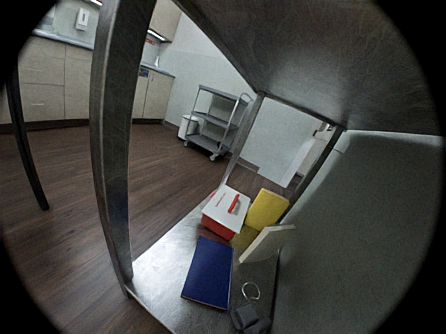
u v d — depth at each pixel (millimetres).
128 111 131
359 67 148
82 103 1201
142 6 84
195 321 280
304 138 1564
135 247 563
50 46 718
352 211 345
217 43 260
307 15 113
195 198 1029
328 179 591
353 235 296
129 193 829
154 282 333
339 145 625
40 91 817
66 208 554
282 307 377
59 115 1050
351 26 95
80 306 296
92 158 141
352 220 327
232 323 297
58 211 520
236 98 1374
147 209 780
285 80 362
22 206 433
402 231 175
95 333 257
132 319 335
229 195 715
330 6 87
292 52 205
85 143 1093
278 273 554
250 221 667
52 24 837
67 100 1057
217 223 543
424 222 141
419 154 192
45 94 863
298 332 252
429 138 175
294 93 445
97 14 1127
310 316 259
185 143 1839
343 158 536
